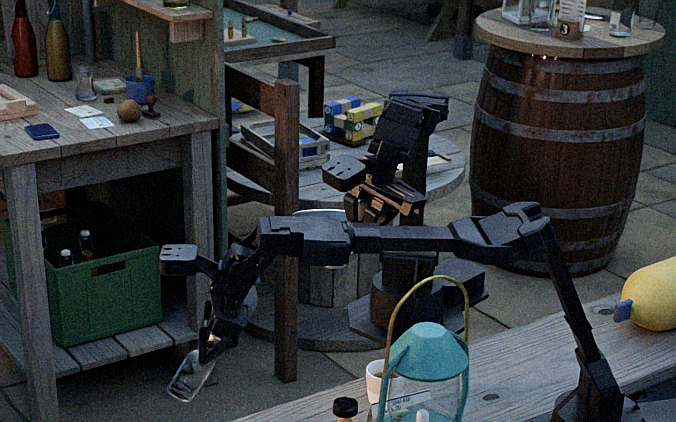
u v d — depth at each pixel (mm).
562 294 1548
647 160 5253
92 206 3503
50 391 3073
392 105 1572
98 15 3550
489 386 1869
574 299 1554
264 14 4583
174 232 3452
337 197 3379
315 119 4053
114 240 3470
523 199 3937
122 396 3316
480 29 3875
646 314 1993
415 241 1484
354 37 7265
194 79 3108
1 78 3334
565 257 4031
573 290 1548
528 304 3902
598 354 1599
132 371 3446
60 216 3893
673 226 4552
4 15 3415
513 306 3886
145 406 3269
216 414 3240
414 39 7247
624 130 3849
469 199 4770
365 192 1641
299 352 3570
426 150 1950
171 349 3573
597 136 3809
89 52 3487
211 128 3037
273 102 3082
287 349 3346
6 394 3321
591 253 4050
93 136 2879
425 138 1944
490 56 3965
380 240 1474
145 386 3369
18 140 2838
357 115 3760
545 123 3807
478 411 1800
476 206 4148
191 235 3160
